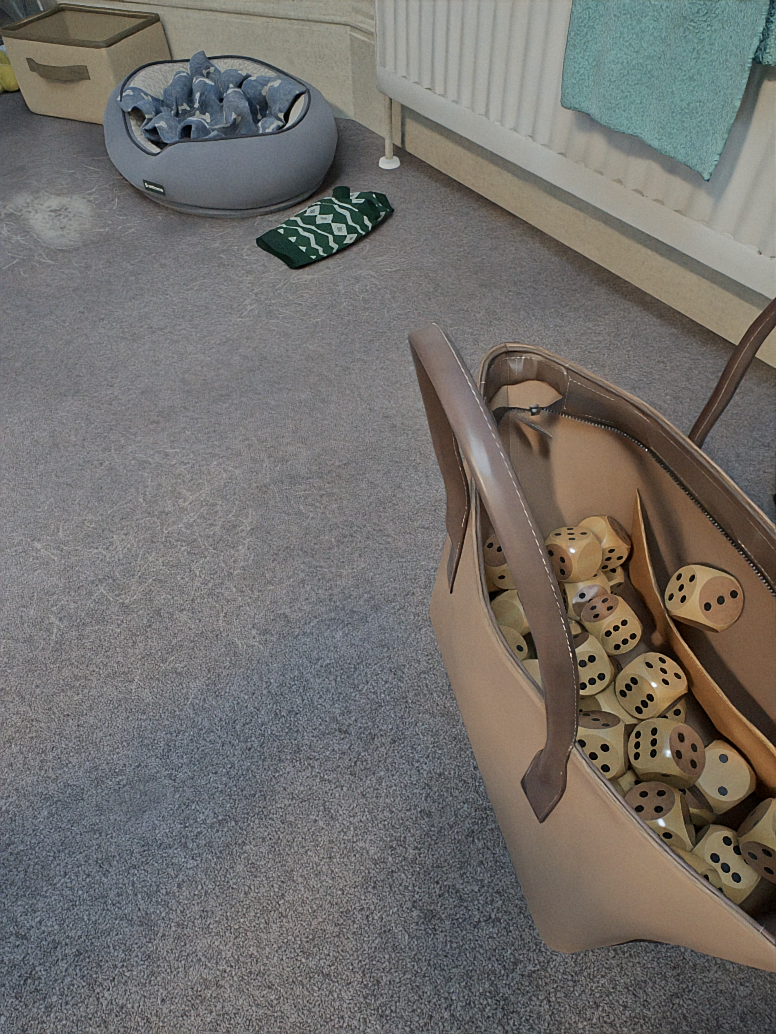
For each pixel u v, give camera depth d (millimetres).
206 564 728
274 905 521
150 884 532
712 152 662
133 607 695
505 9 874
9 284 1090
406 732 605
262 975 493
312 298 1042
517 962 494
